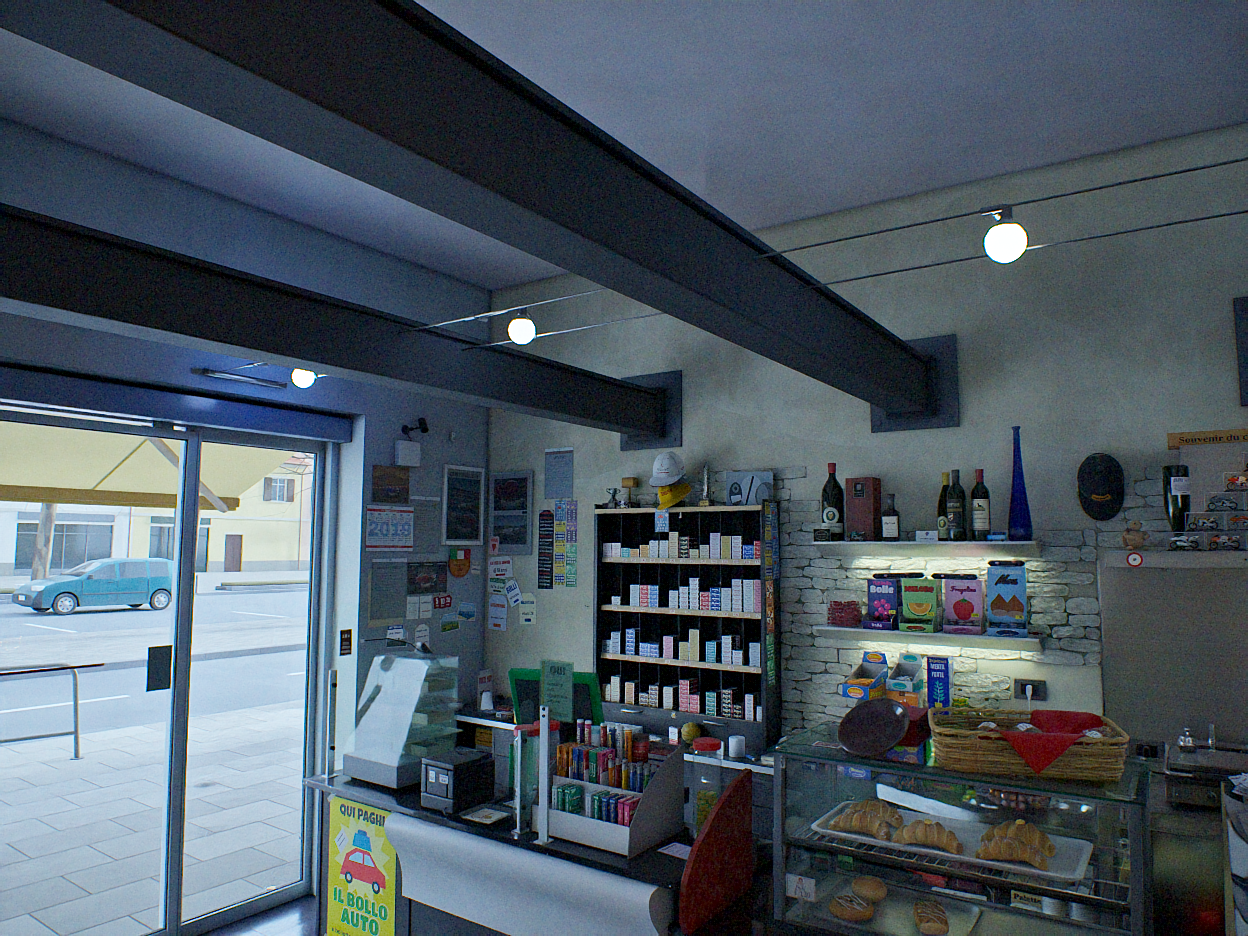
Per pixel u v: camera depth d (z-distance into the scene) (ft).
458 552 16.106
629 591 14.557
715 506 13.209
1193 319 10.241
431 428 15.764
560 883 6.741
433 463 15.761
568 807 7.252
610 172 5.475
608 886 6.493
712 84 9.462
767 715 12.480
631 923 6.463
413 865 8.003
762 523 12.754
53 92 9.536
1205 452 9.311
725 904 6.777
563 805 7.303
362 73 3.823
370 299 14.723
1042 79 9.241
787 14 8.173
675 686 13.735
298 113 3.703
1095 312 10.887
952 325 11.940
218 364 12.323
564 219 5.039
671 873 6.470
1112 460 10.478
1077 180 11.136
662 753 7.443
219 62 3.295
